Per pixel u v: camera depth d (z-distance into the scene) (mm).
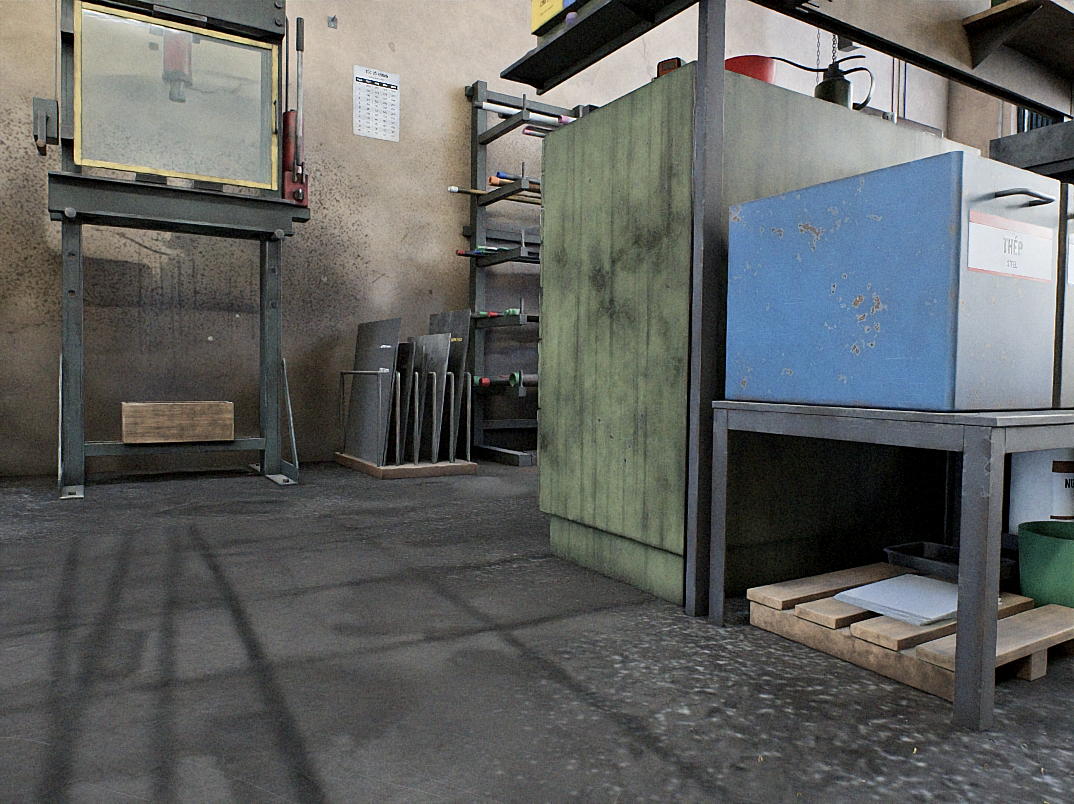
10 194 2567
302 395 3115
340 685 916
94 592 1275
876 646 973
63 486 2321
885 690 922
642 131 1310
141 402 2551
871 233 931
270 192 2636
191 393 2893
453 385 2833
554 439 1565
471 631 1115
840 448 1428
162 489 2365
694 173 1207
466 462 2865
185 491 2334
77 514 1944
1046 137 1376
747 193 1272
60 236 2648
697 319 1181
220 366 2944
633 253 1334
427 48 3339
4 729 787
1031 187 921
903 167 893
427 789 690
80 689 890
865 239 939
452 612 1202
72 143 2285
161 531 1759
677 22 4084
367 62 3200
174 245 2841
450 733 798
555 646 1059
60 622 1122
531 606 1239
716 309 1190
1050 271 953
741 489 1293
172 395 2859
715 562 1158
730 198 1251
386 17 3235
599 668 981
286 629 1110
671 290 1248
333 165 3143
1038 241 934
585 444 1468
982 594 810
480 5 3465
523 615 1192
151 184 2392
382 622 1149
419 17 3313
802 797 685
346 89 3158
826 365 990
